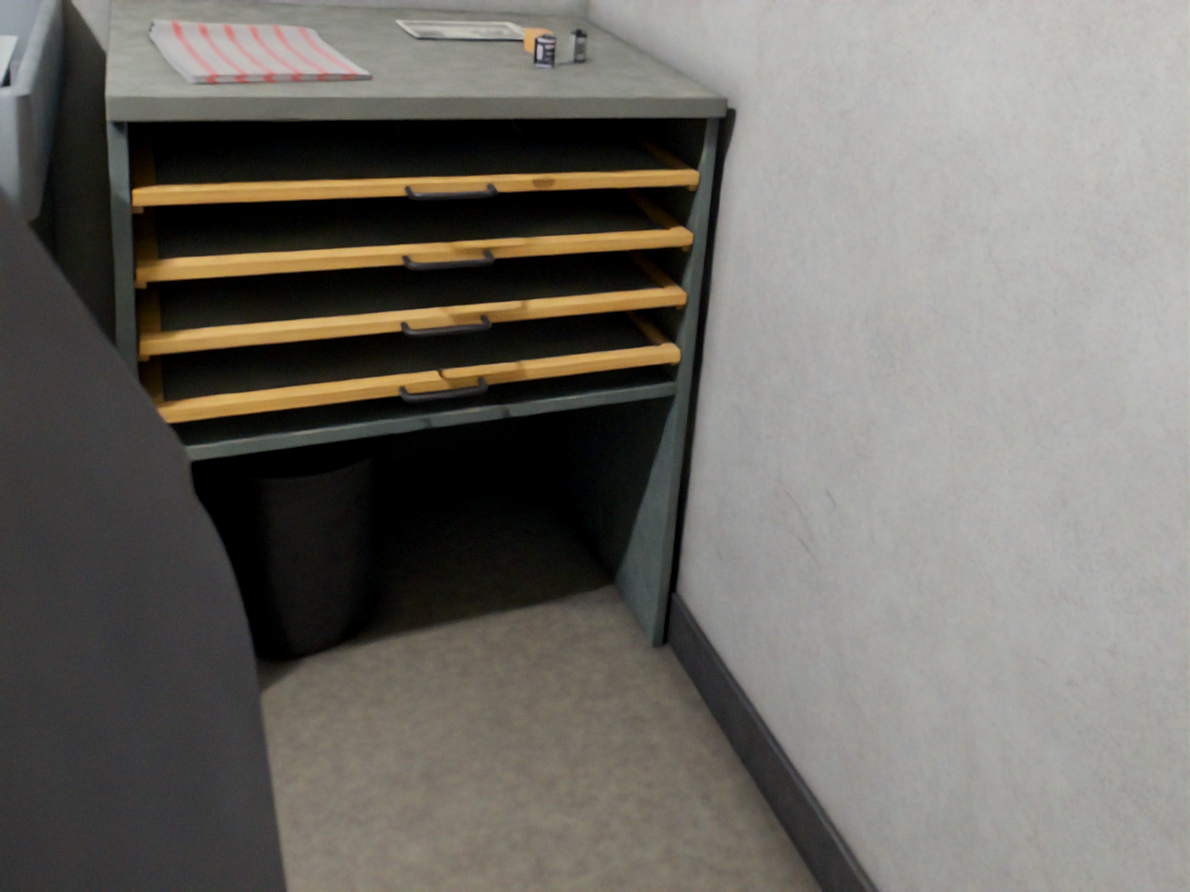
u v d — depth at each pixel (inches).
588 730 63.63
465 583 74.48
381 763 59.73
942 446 46.55
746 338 61.37
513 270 64.97
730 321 62.97
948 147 45.51
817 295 54.75
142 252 51.56
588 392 63.65
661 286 64.89
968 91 44.29
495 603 72.94
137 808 2.81
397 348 61.68
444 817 57.00
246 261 51.99
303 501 62.65
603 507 77.36
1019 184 41.92
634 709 65.57
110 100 46.63
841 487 53.47
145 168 51.87
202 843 3.19
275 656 65.82
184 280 58.36
